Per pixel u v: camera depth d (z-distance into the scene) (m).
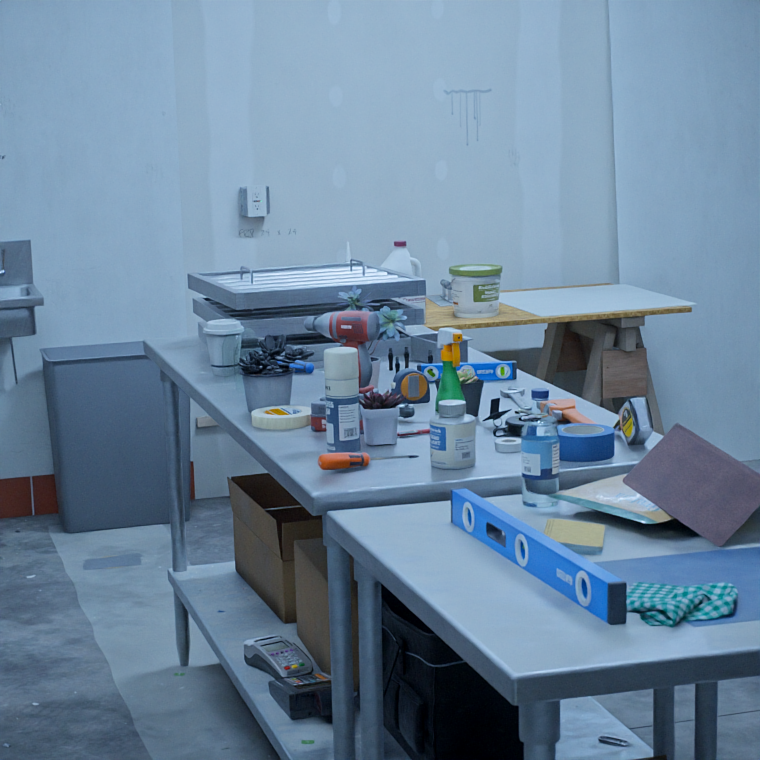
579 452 3.310
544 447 3.058
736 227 7.088
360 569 3.052
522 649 2.341
